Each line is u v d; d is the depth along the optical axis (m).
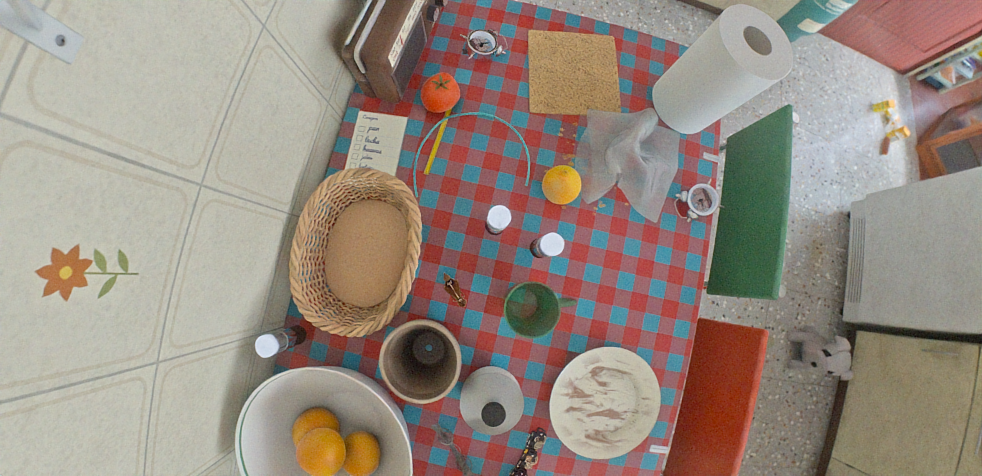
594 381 0.529
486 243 0.567
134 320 0.268
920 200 0.916
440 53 0.615
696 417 0.587
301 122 0.490
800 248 1.307
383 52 0.471
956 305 0.721
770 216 0.544
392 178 0.513
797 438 1.190
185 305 0.335
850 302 1.199
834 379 1.223
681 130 0.584
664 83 0.555
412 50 0.553
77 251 0.204
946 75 1.333
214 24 0.285
